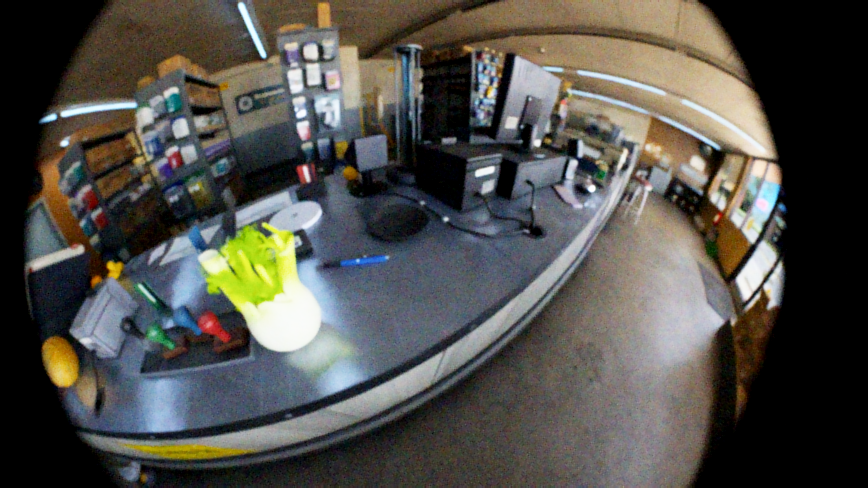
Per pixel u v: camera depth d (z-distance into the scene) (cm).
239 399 15.2
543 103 48.7
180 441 9.3
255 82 245.0
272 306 17.8
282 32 105.0
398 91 517.0
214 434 12.2
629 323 95.6
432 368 31.3
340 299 29.0
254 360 19.9
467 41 259.0
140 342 12.4
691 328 59.8
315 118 173.3
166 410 9.5
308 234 42.7
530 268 31.9
